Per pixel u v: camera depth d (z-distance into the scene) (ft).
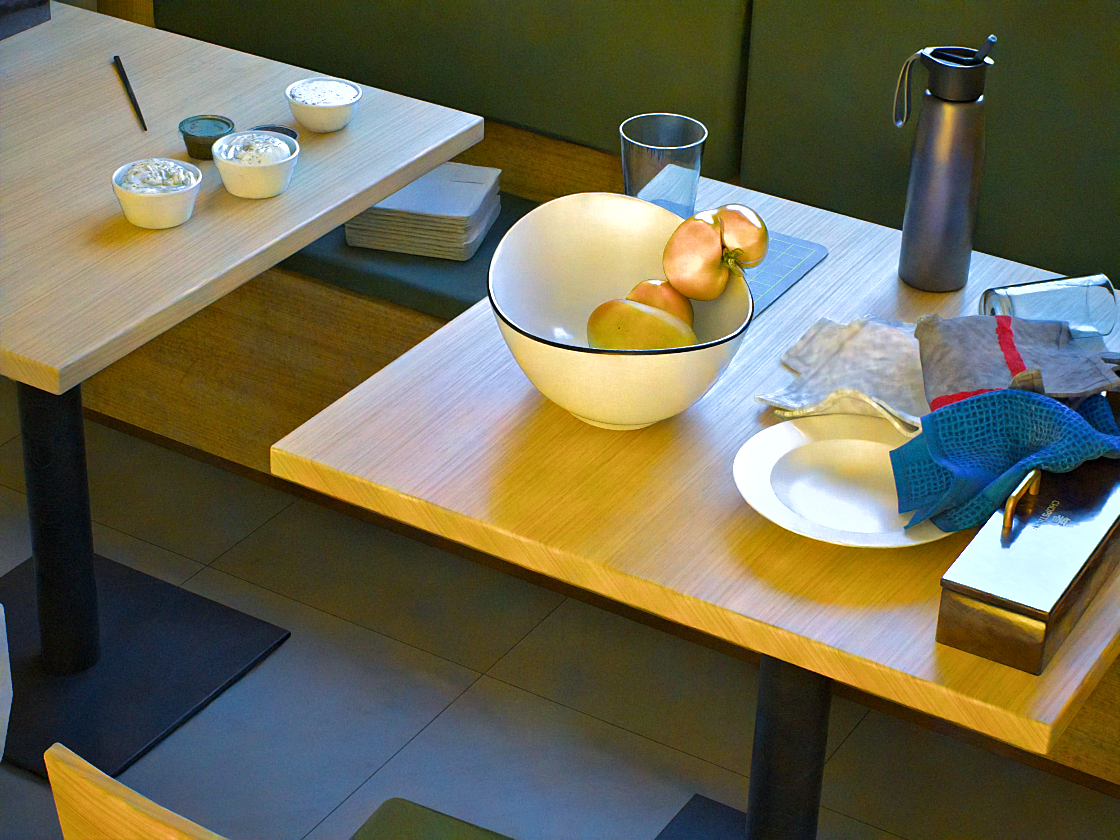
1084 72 9.392
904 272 8.136
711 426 7.285
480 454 7.100
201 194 8.605
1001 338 7.372
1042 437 6.742
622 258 7.703
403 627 10.408
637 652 10.302
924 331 7.361
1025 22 9.435
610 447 7.159
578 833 9.256
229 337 10.844
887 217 10.139
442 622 10.450
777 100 10.181
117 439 11.703
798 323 7.886
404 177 8.913
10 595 10.443
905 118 7.962
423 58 11.084
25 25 9.923
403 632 10.376
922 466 6.842
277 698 9.940
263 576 10.715
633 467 7.063
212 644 10.177
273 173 8.514
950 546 6.746
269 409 10.904
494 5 10.746
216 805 9.332
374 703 9.931
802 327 7.862
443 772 9.553
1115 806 9.497
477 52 10.906
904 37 9.741
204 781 9.457
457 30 10.913
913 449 6.845
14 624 10.257
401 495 6.901
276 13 11.434
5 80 9.466
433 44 11.019
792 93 10.128
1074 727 9.295
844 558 6.676
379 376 7.490
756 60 10.153
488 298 7.971
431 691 10.015
